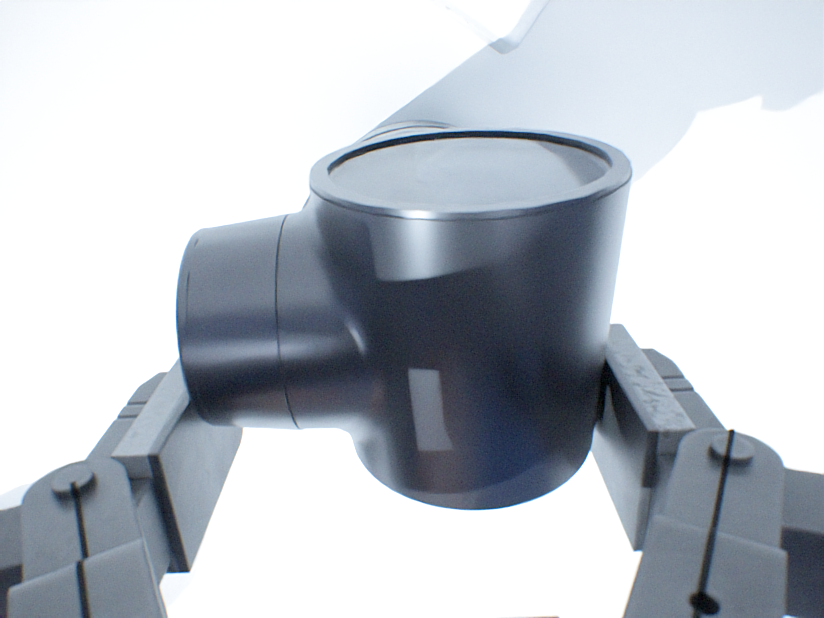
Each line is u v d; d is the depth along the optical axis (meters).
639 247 0.218
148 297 0.219
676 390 0.105
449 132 0.116
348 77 0.202
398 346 0.089
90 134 0.205
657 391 0.097
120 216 0.212
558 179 0.089
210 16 0.197
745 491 0.075
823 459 0.239
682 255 0.219
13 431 0.231
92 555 0.071
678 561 0.060
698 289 0.222
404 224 0.079
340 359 0.092
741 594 0.056
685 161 0.211
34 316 0.220
